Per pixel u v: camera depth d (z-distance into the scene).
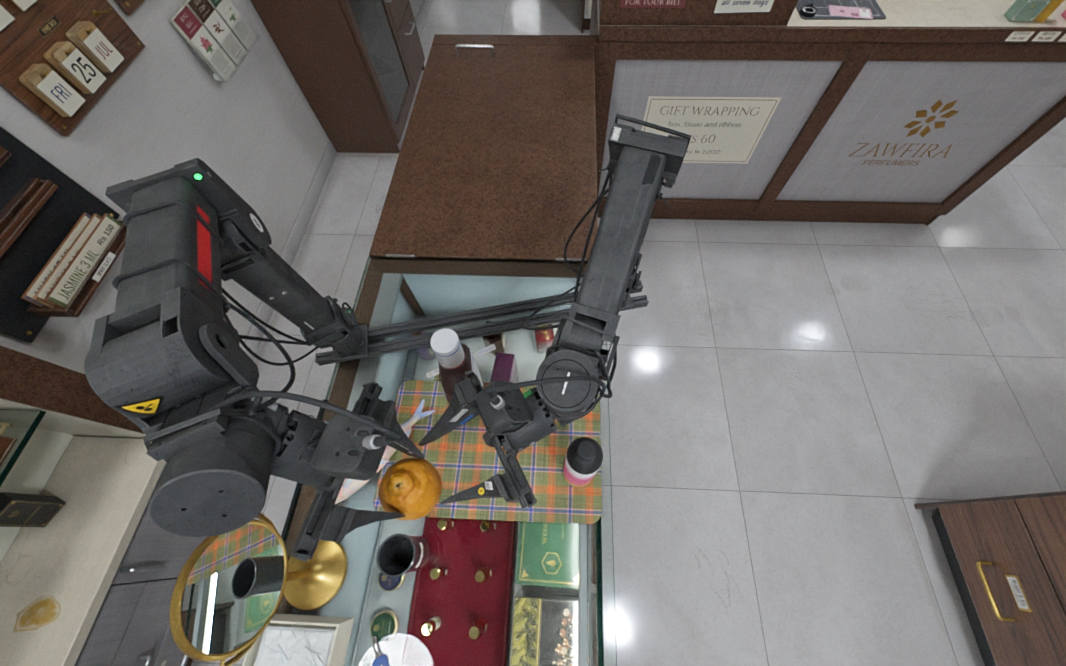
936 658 1.277
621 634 1.319
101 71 1.166
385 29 2.236
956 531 1.299
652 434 1.612
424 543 0.652
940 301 1.867
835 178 1.830
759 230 2.076
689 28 1.285
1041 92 1.455
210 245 0.385
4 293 0.976
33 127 1.032
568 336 0.467
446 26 3.014
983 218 2.086
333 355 0.807
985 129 1.590
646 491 1.516
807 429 1.610
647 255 2.016
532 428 0.443
